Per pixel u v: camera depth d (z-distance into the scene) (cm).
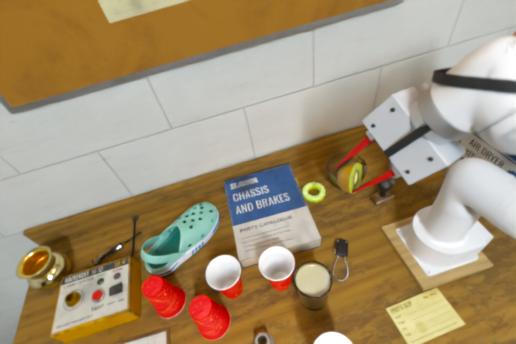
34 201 82.3
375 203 80.6
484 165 49.2
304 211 78.9
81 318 67.1
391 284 67.0
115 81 63.0
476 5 75.2
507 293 62.0
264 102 79.1
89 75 60.6
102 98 66.7
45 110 65.2
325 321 64.1
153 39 58.9
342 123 92.6
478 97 30.2
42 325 74.0
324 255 74.1
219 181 92.2
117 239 88.0
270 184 87.1
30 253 77.7
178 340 66.4
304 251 75.7
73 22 53.4
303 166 95.3
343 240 74.4
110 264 75.4
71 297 70.8
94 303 69.0
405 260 68.8
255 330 65.2
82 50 57.0
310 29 68.1
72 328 66.0
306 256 74.7
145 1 53.9
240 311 68.4
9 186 76.7
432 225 61.6
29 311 77.1
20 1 49.3
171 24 57.9
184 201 93.6
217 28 60.7
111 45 57.7
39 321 74.8
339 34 70.9
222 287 71.9
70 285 73.2
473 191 48.9
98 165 79.4
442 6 72.8
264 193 85.2
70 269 81.3
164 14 56.3
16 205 81.6
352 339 61.1
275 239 74.7
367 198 83.3
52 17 52.0
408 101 39.0
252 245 74.6
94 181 82.9
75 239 90.6
